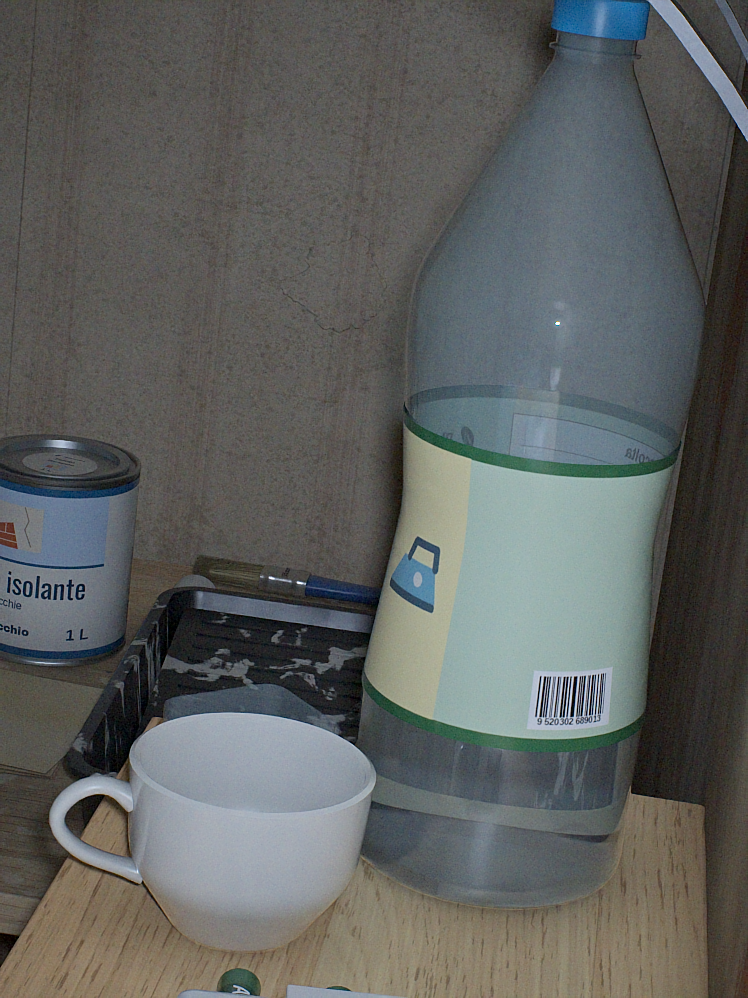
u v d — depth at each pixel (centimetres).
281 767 81.5
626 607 80.5
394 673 81.7
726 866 79.0
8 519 149.8
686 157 165.9
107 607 153.3
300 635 148.0
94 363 176.5
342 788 79.9
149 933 77.8
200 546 179.6
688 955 80.8
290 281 172.5
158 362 175.8
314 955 77.7
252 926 75.5
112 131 171.1
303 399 175.0
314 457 176.2
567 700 79.9
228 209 171.6
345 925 80.0
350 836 75.8
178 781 80.6
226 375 175.3
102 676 151.8
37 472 149.5
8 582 151.0
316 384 174.5
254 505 178.0
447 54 166.1
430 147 168.2
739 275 128.9
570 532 78.3
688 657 122.3
